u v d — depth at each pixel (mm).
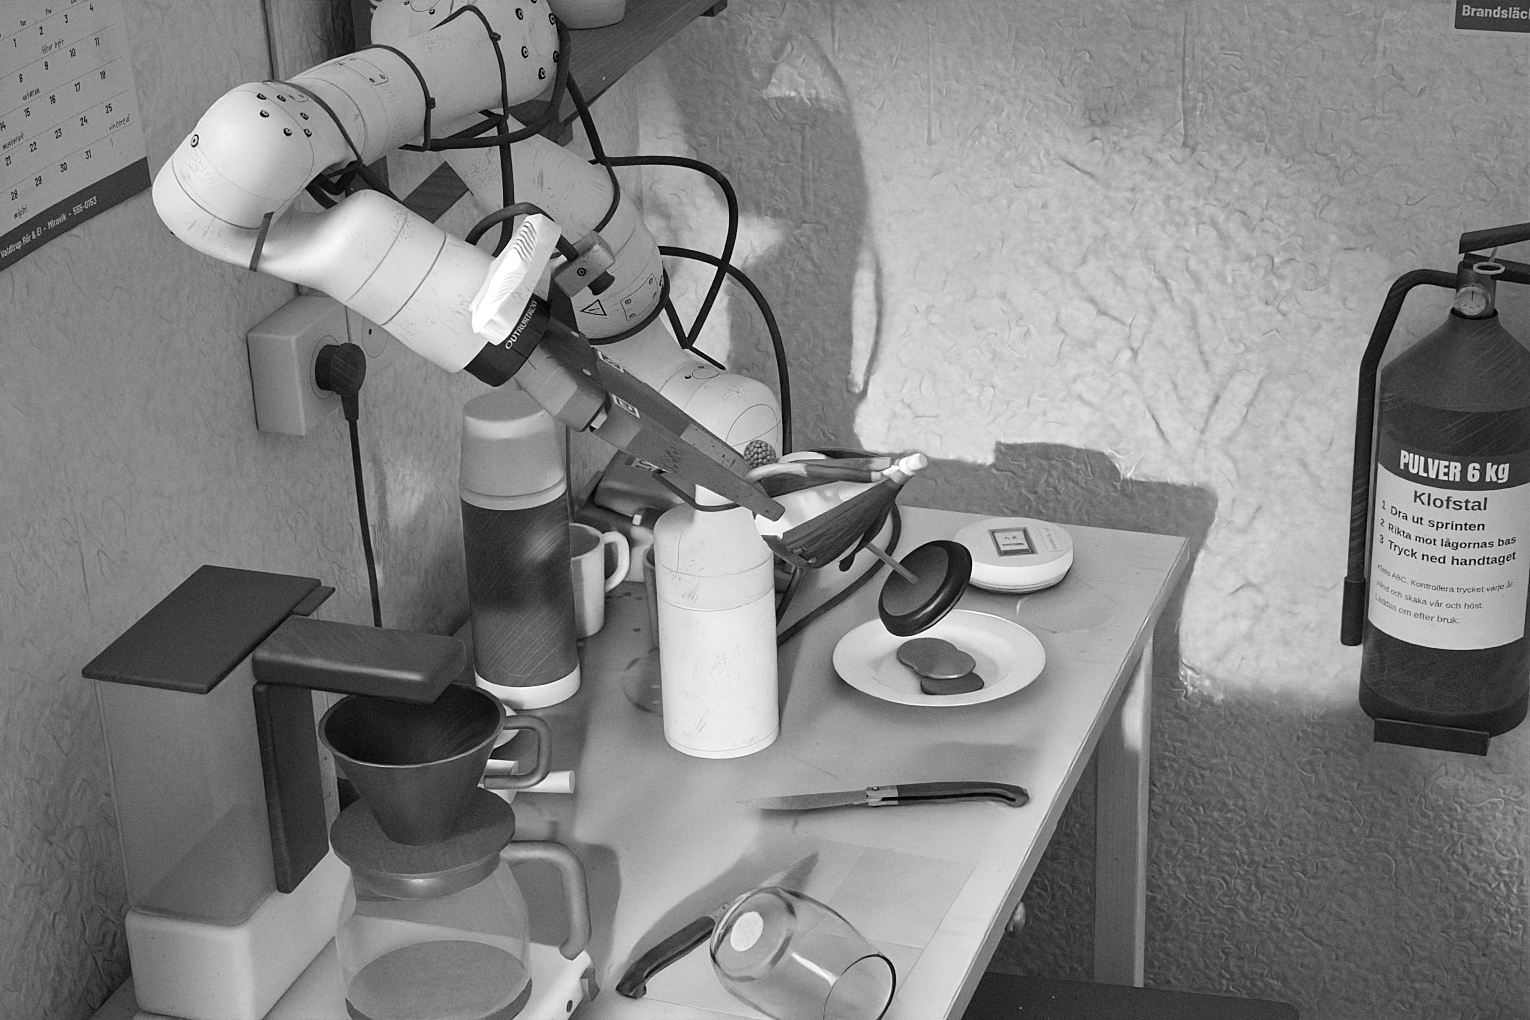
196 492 2174
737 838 2290
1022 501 2969
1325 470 2853
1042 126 2786
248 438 2239
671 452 1794
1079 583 2669
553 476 2409
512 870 2257
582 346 1841
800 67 2836
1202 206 2773
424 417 2529
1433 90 2657
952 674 2493
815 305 2944
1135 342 2855
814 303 2943
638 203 2941
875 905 2199
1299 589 2918
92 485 2037
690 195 2933
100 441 2040
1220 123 2732
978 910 2191
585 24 2364
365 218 1744
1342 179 2719
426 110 1883
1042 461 2943
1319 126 2704
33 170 1920
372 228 1743
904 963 2130
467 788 1941
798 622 2597
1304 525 2885
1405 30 2641
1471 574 2676
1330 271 2762
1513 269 2604
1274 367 2822
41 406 1965
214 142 1708
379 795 1925
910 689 2490
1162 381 2864
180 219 1734
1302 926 3089
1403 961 3070
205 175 1716
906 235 2880
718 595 2333
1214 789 3049
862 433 2992
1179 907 3126
